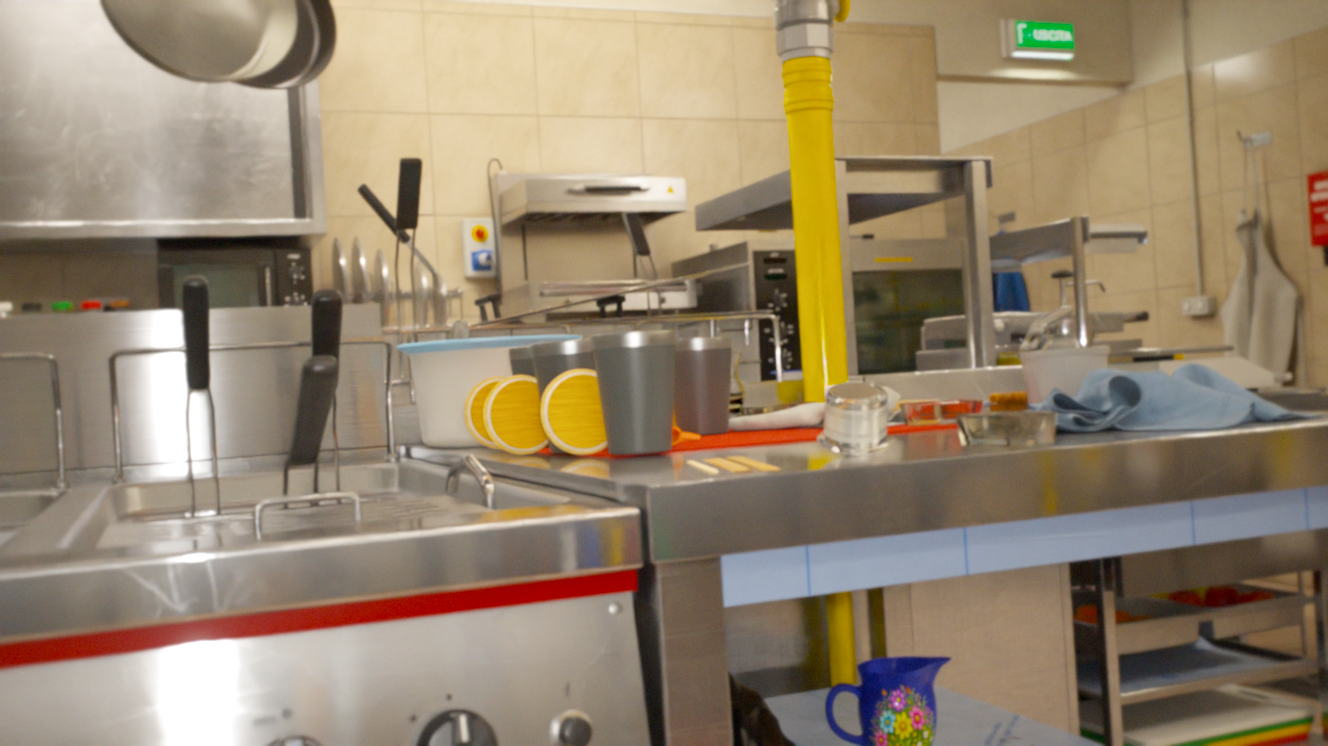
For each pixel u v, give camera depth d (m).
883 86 5.319
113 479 1.577
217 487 1.429
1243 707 2.618
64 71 3.832
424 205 4.609
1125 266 5.913
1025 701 2.264
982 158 2.413
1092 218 6.104
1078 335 2.377
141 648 0.790
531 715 0.879
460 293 4.342
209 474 1.672
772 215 2.674
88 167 3.848
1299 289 5.013
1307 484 1.123
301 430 1.028
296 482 1.639
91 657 0.780
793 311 4.292
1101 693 2.364
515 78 4.745
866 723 1.607
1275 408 1.183
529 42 4.769
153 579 0.781
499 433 1.370
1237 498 1.112
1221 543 2.388
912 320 4.883
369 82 4.550
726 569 0.934
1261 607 2.513
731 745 0.922
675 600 0.909
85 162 3.845
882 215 2.794
